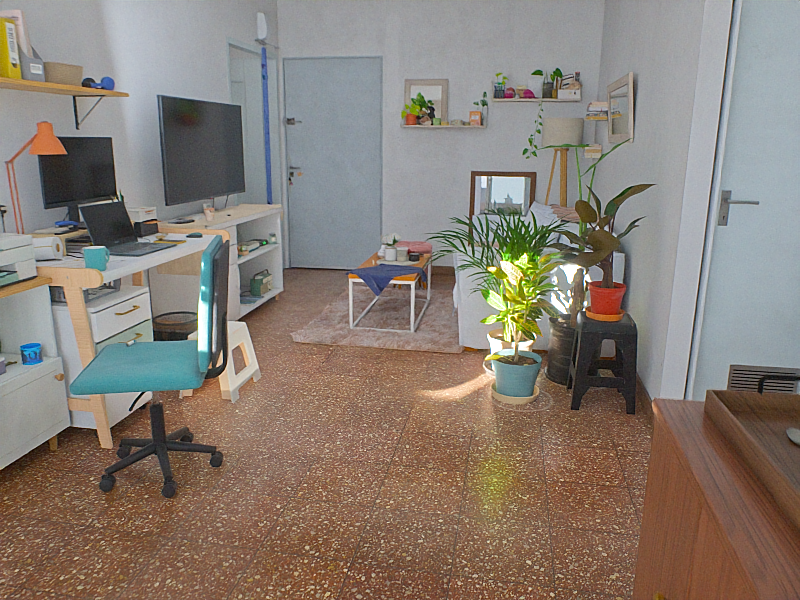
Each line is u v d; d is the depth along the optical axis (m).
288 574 1.847
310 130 5.961
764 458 0.807
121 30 3.513
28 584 1.786
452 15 5.488
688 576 0.850
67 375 2.586
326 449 2.606
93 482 2.332
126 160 3.630
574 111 5.494
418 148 5.818
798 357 2.693
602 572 1.864
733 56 2.376
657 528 1.029
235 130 4.571
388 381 3.354
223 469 2.438
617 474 2.423
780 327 2.677
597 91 5.421
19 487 2.290
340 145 5.943
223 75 4.773
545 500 2.243
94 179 3.108
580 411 2.994
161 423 2.375
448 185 5.849
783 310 2.658
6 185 2.767
